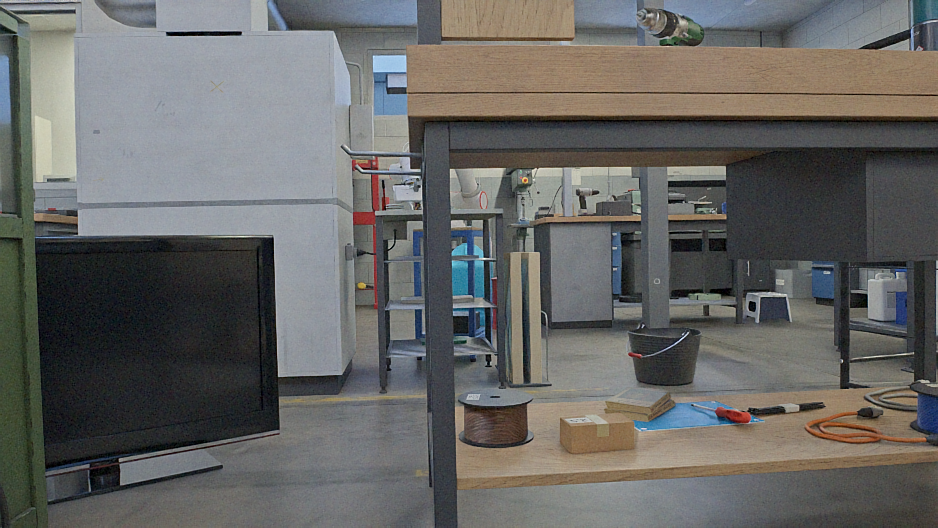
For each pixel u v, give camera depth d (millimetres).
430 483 1682
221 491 1678
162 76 2712
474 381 3046
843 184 1272
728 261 7701
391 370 3376
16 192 1205
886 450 1199
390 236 3338
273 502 1598
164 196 2725
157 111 2714
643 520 1445
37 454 1234
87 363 1718
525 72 1073
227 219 2747
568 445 1253
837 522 1398
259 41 2739
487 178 7791
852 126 1150
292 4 6850
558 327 4951
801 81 1109
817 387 2730
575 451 1238
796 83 1108
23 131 1214
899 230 1214
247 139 2746
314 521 1480
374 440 2119
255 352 2001
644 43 4169
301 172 2766
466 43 7732
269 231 2762
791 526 1387
